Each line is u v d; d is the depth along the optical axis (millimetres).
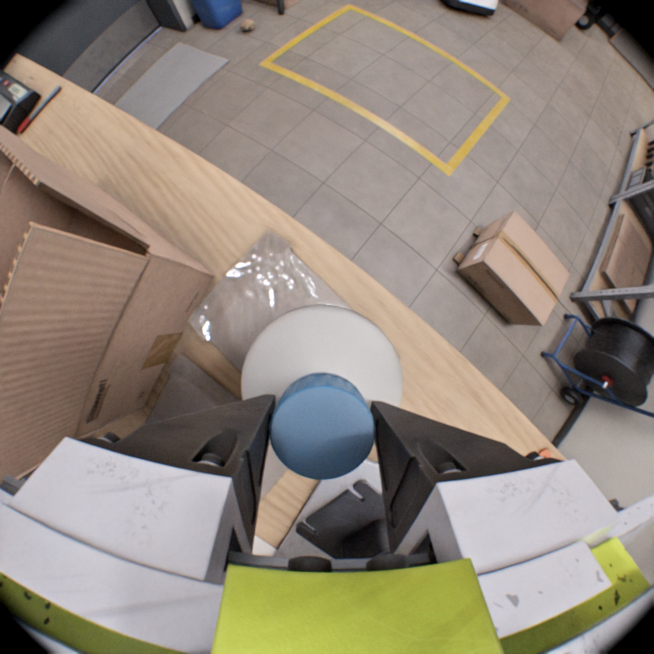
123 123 312
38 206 243
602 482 824
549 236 1208
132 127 313
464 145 1182
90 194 209
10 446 111
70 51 779
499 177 1192
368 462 332
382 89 1164
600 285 1103
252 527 63
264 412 88
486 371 1245
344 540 327
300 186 1197
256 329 331
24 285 88
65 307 124
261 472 82
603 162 1175
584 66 1120
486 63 1142
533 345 1240
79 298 133
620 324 826
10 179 182
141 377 288
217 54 1139
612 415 980
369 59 1149
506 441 341
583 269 1218
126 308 196
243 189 322
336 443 85
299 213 1205
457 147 1184
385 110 1172
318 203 1202
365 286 329
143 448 51
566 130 1166
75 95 305
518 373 1247
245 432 71
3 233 210
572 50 1111
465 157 1187
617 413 956
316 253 327
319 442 85
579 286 1223
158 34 1113
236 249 326
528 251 943
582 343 1241
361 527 326
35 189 224
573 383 1141
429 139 1182
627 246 1046
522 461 55
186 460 51
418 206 1203
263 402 99
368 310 331
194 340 332
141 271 184
